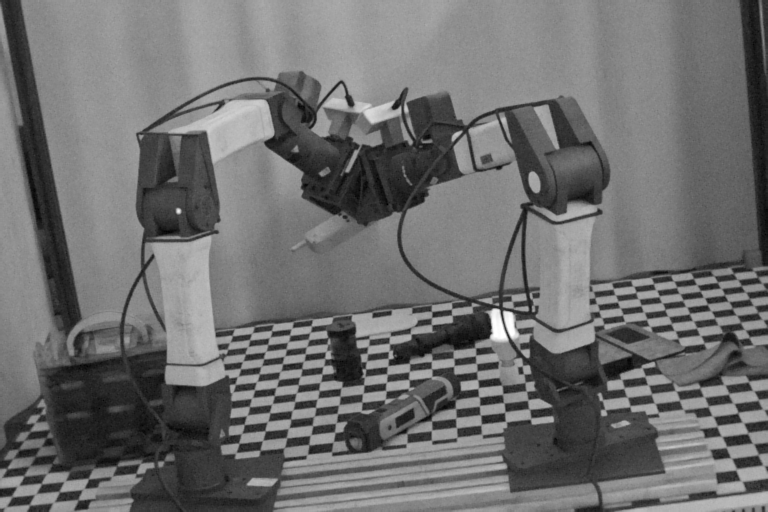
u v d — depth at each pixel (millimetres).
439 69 2723
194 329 1992
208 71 2743
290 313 2864
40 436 2457
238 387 2552
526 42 2707
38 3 2720
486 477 2014
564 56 2721
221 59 2746
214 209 1991
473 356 2539
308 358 2641
